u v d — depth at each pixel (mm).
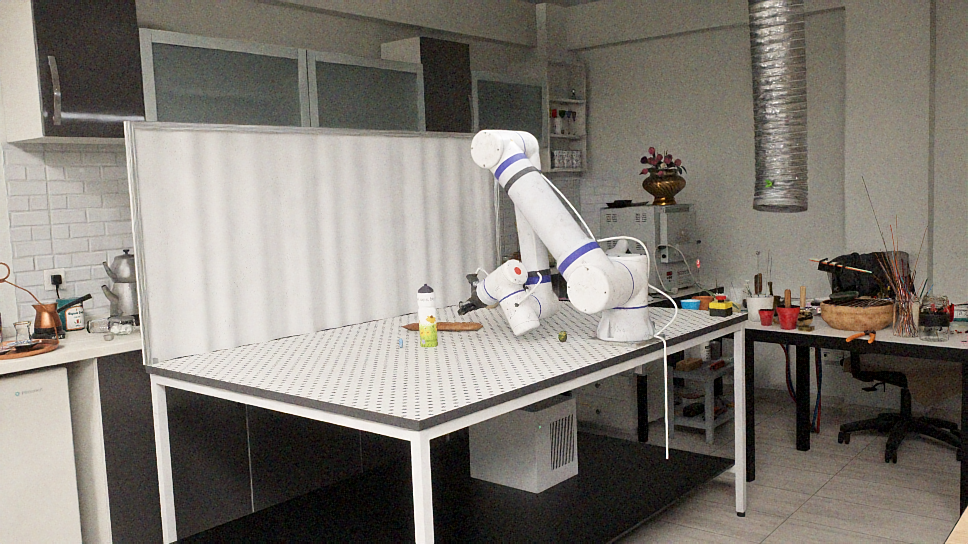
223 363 2867
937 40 4633
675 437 4690
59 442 2952
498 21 5490
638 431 4632
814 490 3816
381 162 3693
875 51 4703
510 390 2320
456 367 2650
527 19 5731
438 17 5048
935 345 3175
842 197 5024
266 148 3254
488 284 3043
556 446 3356
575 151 5864
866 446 4403
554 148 5885
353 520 3078
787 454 4326
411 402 2232
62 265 3481
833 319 3538
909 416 4327
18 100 3206
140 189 2872
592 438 3956
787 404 5277
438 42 4729
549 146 5592
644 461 3600
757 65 3683
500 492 3301
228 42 3690
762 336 3654
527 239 3088
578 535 2866
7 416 2818
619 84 5866
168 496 2933
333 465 3859
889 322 3497
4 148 3295
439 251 3988
